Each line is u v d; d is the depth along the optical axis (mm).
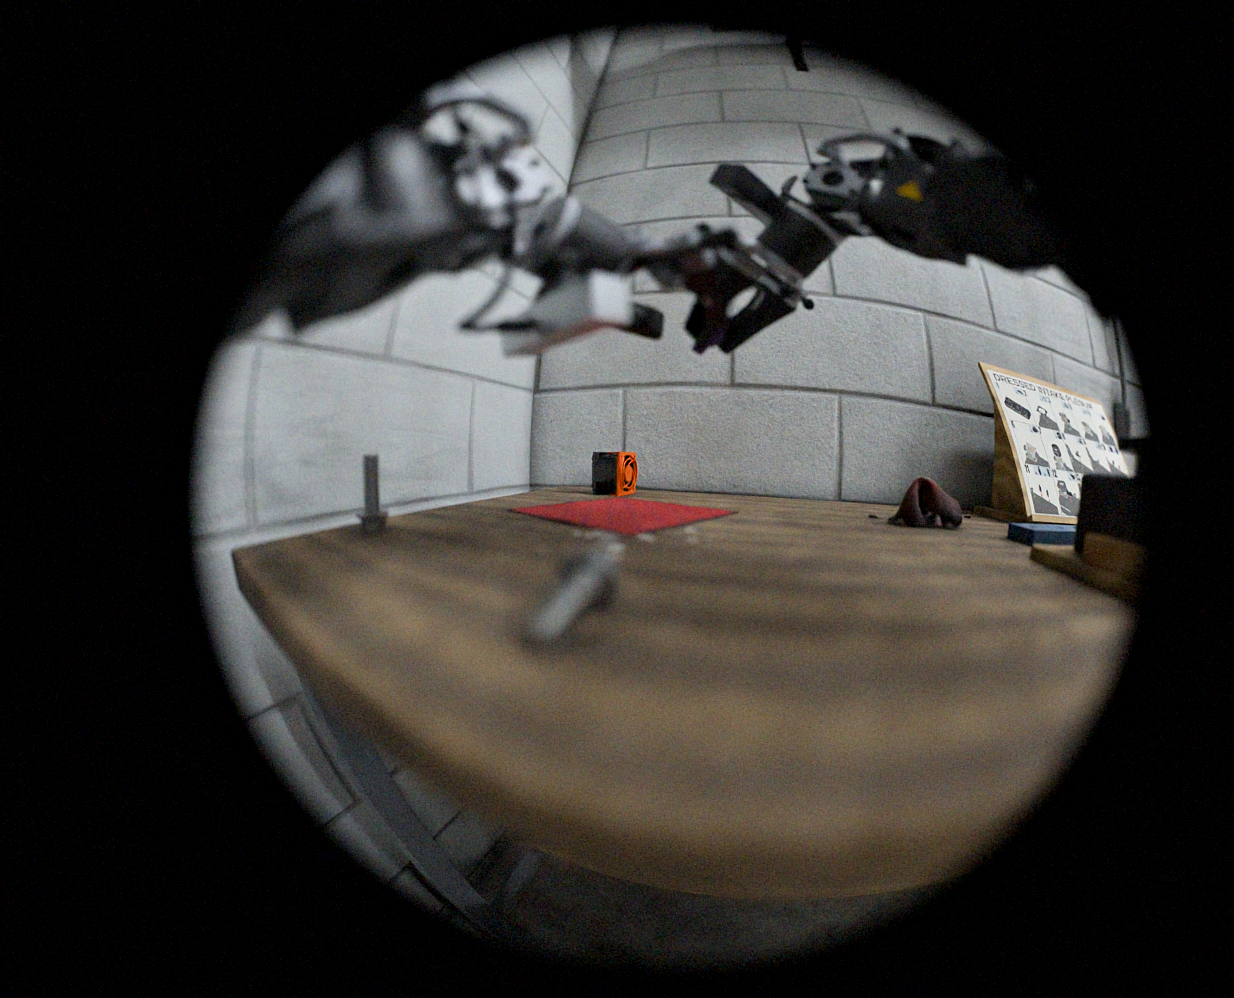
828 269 589
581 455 742
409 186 59
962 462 569
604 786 57
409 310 378
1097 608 93
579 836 52
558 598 124
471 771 56
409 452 436
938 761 52
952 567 205
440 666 90
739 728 78
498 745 64
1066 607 107
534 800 52
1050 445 387
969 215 93
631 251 185
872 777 54
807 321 614
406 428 424
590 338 712
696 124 585
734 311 643
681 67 542
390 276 95
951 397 560
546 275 175
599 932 336
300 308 55
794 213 209
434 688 79
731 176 202
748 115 546
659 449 706
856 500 633
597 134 641
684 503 518
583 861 54
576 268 175
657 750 70
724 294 253
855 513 472
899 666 98
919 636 117
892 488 613
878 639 120
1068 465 364
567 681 96
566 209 145
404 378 403
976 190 79
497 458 653
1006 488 457
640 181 642
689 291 217
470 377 551
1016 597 135
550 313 170
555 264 166
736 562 233
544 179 129
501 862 479
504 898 307
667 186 631
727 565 226
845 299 591
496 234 132
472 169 90
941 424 573
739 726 79
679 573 208
